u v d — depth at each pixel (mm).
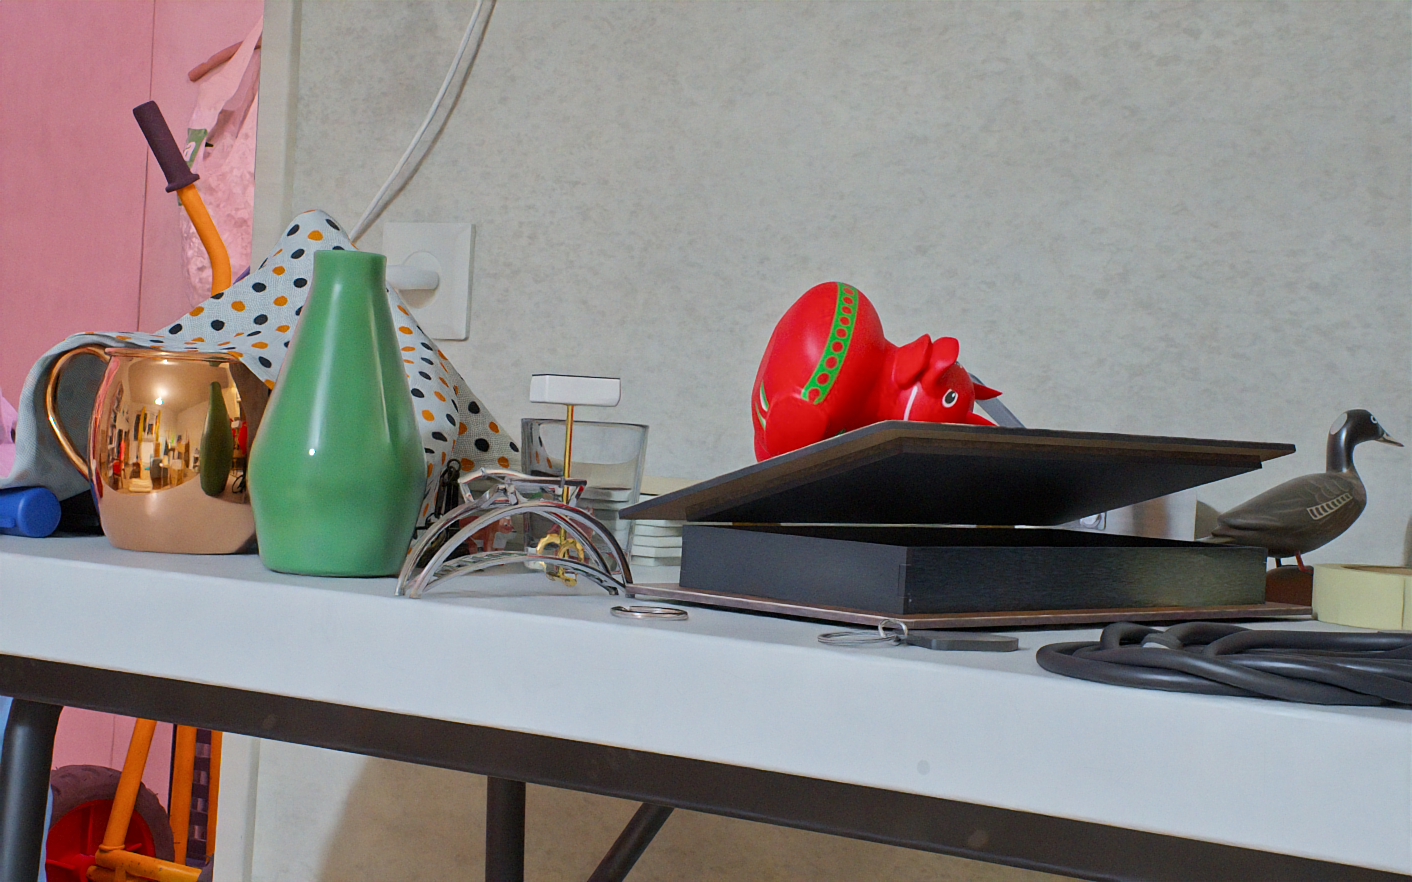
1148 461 1059
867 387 966
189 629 1018
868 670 831
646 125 1675
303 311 1056
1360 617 1104
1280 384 1411
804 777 913
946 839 878
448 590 1007
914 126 1554
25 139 4192
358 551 1038
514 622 920
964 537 1149
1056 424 1491
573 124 1711
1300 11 1411
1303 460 1402
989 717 804
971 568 963
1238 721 756
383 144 1812
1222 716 759
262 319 1250
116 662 1043
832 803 906
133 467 1121
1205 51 1443
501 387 1741
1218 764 759
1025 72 1510
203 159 3727
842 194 1583
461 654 934
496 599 975
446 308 1761
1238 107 1430
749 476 969
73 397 1218
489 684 926
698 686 871
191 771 3514
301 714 1061
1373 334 1381
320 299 1050
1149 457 1060
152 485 1120
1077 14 1491
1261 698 768
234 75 3763
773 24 1617
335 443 1030
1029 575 991
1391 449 1373
